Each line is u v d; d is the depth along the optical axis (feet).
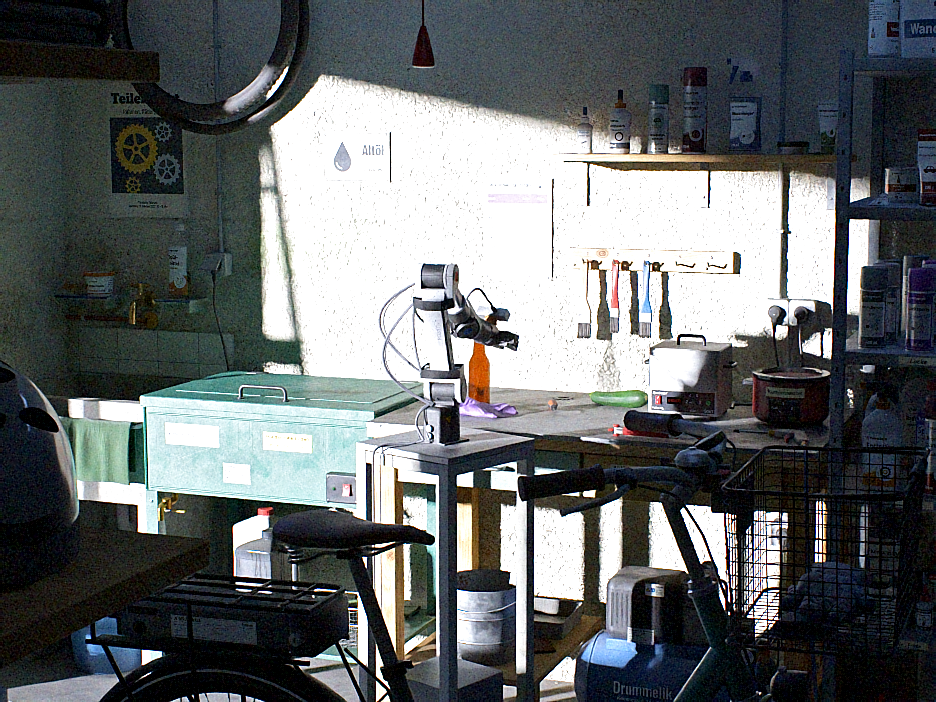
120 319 17.340
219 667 9.576
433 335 12.572
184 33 16.703
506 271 15.752
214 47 16.513
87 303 17.543
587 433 13.541
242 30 16.463
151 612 9.516
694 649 13.658
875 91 14.197
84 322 17.583
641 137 15.121
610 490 13.407
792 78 14.560
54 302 17.430
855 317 14.619
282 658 9.178
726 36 14.725
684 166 15.010
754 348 14.995
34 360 17.136
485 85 15.605
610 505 15.690
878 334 12.696
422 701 12.951
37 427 3.704
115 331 17.400
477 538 16.119
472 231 15.848
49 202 17.266
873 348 12.710
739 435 13.441
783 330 14.874
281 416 14.718
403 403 15.013
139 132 17.023
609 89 15.171
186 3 16.650
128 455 15.479
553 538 15.941
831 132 14.172
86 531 3.906
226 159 16.715
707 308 15.102
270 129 16.489
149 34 16.851
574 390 15.665
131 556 3.679
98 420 15.608
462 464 12.374
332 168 16.278
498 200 15.689
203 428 15.027
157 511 15.188
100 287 17.076
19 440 3.494
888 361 12.563
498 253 15.758
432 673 13.165
